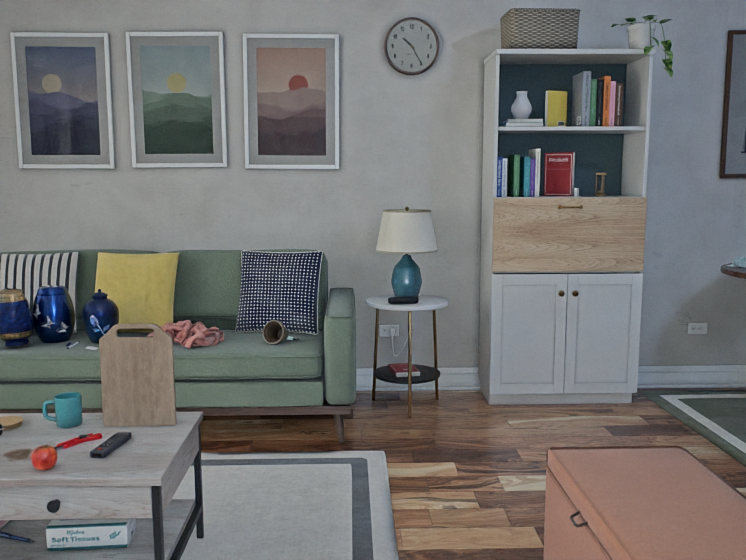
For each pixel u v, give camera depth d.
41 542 2.182
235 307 3.840
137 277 3.677
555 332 3.877
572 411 3.854
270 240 4.129
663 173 4.127
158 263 3.702
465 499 2.798
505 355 3.897
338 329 3.255
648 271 4.206
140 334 3.706
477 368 4.258
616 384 3.926
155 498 1.932
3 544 2.171
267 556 2.372
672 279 4.216
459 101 4.043
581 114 3.782
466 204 4.126
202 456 3.234
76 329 3.713
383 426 3.628
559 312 3.862
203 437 3.480
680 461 2.058
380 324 4.213
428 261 4.167
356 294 4.185
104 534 2.139
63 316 3.482
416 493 2.852
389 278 4.176
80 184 4.059
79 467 1.980
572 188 3.951
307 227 4.123
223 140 4.022
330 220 4.120
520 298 3.854
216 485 2.926
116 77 3.982
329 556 2.371
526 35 3.693
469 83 4.030
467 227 4.144
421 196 4.113
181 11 3.940
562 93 3.886
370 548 2.422
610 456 2.097
